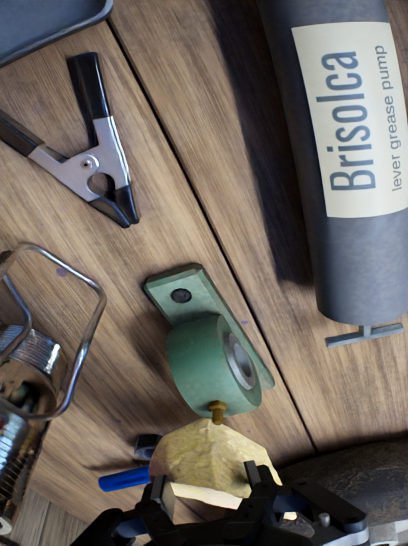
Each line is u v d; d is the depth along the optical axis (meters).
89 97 0.192
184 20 0.180
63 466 0.405
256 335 0.296
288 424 0.357
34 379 0.253
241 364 0.269
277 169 0.228
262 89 0.202
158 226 0.248
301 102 0.167
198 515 0.476
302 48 0.148
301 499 0.200
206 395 0.226
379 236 0.193
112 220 0.245
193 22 0.180
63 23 0.174
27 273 0.266
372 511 0.304
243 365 0.268
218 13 0.177
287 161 0.226
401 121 0.166
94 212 0.242
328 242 0.205
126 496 0.443
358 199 0.183
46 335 0.296
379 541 0.367
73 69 0.193
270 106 0.208
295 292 0.276
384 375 0.323
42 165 0.212
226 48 0.189
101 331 0.294
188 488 0.248
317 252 0.216
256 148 0.221
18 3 0.164
